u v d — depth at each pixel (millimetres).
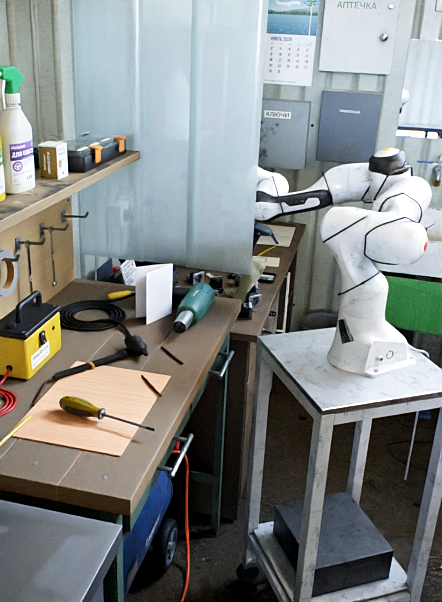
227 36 3020
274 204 1978
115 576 1240
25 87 1698
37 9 1706
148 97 2595
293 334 1838
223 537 2318
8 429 1336
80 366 1555
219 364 2092
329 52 2814
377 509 2484
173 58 2521
